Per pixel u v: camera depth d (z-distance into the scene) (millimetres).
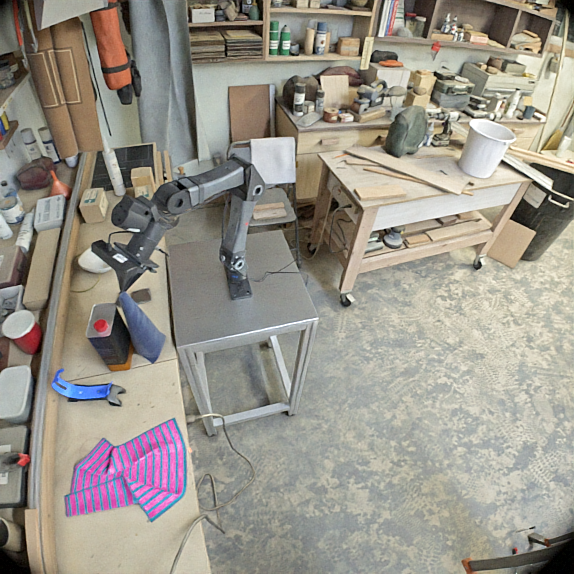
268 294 1180
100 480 779
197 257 1283
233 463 1614
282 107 2336
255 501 1505
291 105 2297
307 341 1236
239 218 1010
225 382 1896
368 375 1973
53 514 710
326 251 2667
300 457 1651
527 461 1652
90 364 989
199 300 1146
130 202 722
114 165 1453
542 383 1972
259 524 1441
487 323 2273
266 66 2298
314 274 2493
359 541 1408
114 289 1187
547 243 2559
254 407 1810
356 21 2179
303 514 1478
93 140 1305
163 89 1813
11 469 709
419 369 2014
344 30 2246
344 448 1690
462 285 2502
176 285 1185
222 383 1891
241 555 1352
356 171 1896
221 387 1875
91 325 863
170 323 1106
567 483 1558
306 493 1540
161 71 1748
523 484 1571
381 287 2443
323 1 2070
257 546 1380
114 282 1208
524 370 2032
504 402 1884
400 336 2168
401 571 1324
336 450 1682
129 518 731
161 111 1902
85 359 998
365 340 2134
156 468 811
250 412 1655
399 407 1850
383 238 2187
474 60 2674
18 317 949
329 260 2601
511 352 2120
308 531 1431
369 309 2302
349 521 1464
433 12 2073
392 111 2422
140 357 1017
